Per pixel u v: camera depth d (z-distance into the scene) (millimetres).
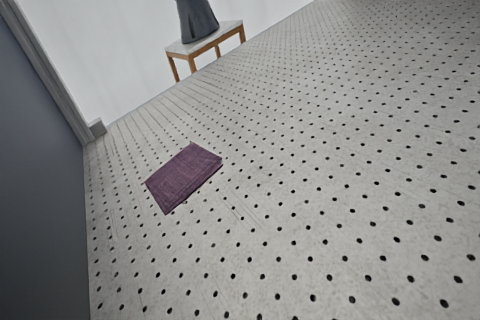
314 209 295
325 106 450
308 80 550
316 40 724
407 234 239
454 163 282
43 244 264
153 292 284
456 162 279
